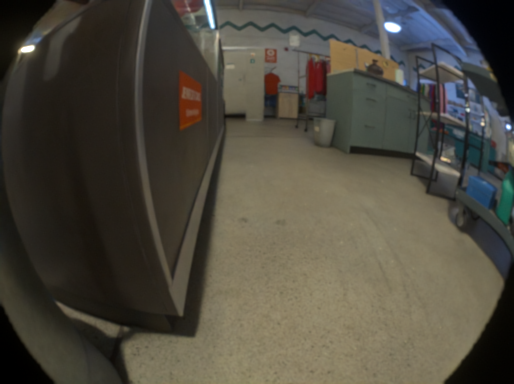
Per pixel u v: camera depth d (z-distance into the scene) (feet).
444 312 0.853
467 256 1.332
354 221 2.393
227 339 1.065
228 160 4.921
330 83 6.601
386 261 1.656
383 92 5.248
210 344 1.019
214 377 0.793
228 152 5.717
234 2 15.624
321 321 1.168
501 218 0.961
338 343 0.974
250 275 1.631
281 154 5.586
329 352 0.922
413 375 0.485
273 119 20.262
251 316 1.248
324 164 4.802
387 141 5.943
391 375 0.593
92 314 1.008
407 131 5.829
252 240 2.086
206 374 0.807
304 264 1.742
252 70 16.207
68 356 0.295
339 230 2.224
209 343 1.025
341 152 6.298
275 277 1.607
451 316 0.763
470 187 1.696
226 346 1.014
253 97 17.224
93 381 0.334
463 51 6.372
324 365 0.837
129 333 0.973
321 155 5.692
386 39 7.809
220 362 0.898
